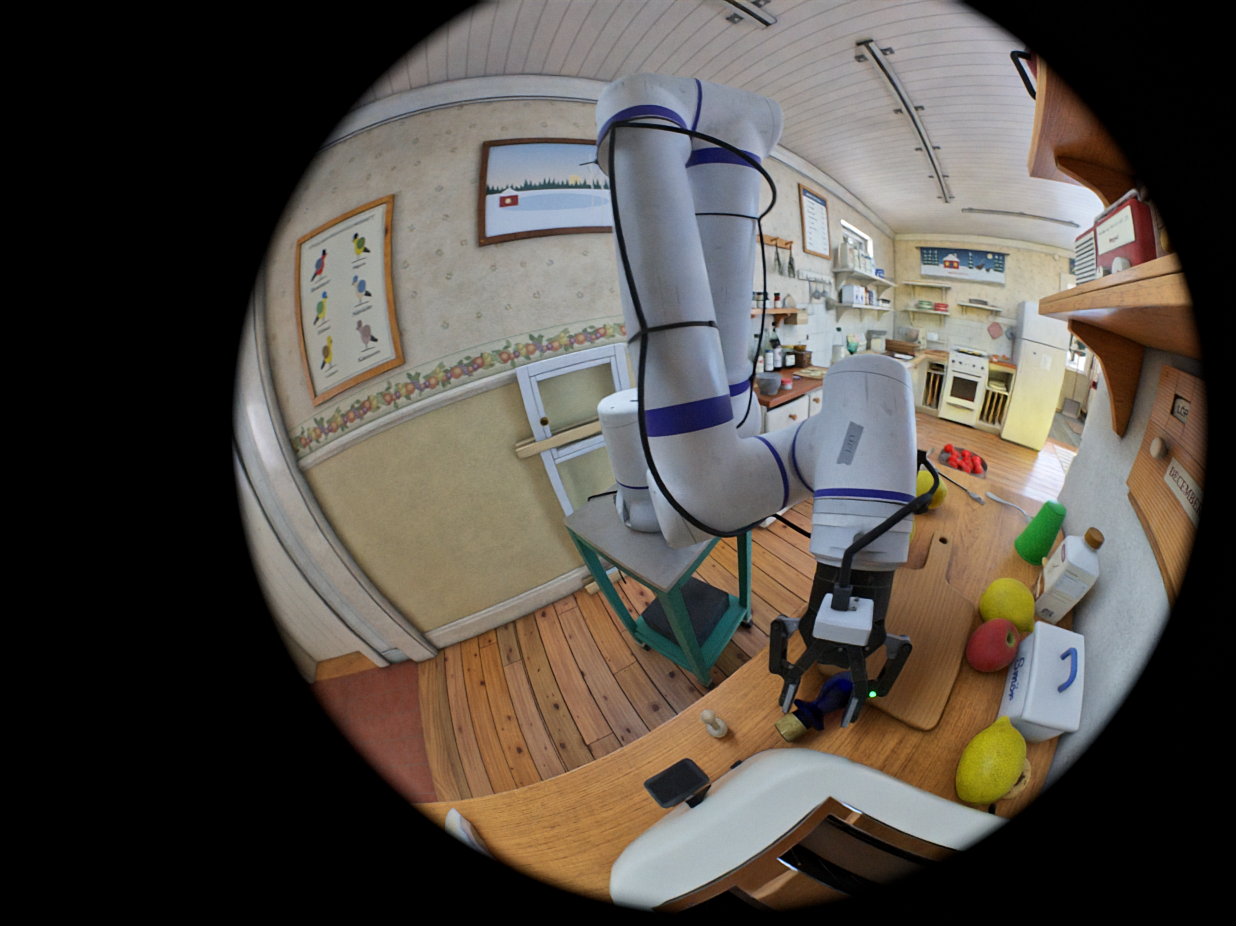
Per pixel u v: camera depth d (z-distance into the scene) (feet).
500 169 1.651
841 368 0.814
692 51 1.337
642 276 0.753
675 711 2.215
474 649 2.402
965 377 7.849
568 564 3.783
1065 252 3.523
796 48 1.210
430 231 1.444
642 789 0.350
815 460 0.850
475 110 0.969
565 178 2.219
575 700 2.168
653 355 0.793
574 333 3.085
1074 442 5.730
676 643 2.566
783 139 3.635
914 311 10.023
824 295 6.137
